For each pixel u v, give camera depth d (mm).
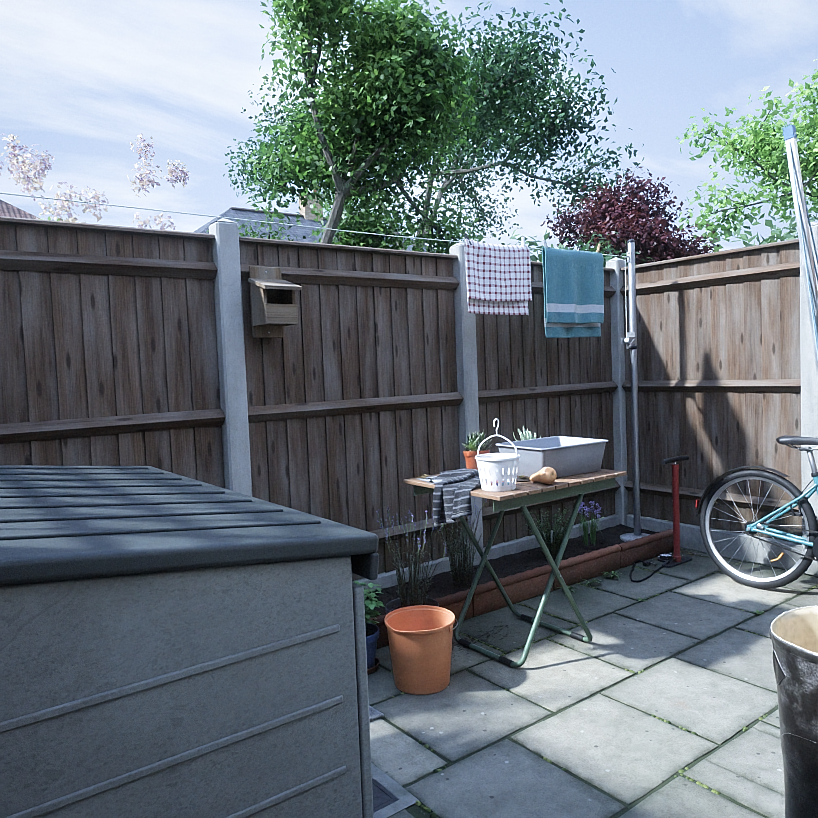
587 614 3272
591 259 3924
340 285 3347
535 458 2802
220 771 939
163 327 2855
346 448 3385
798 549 3761
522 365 4113
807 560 3340
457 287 3767
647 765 2040
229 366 2966
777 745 2115
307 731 1018
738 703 2380
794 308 3726
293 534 1024
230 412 2973
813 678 957
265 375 3123
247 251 3064
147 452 2821
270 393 3141
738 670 2631
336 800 1050
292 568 998
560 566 3660
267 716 979
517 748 2156
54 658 814
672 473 3992
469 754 2143
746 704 2371
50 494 1267
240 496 1388
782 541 3841
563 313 3797
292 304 2987
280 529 1060
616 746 2146
